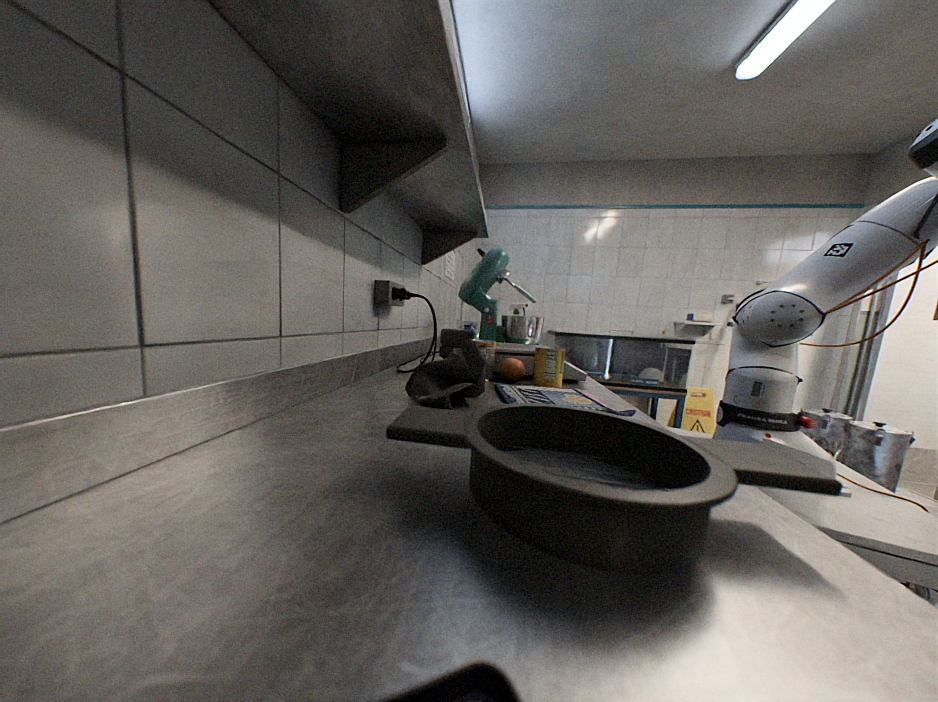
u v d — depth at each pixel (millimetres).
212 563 204
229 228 409
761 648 170
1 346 231
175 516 247
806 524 287
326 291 638
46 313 253
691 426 2551
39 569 192
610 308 2849
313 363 587
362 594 188
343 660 152
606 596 197
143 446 315
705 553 241
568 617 181
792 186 2499
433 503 284
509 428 403
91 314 280
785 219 2527
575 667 155
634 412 594
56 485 255
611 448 386
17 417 242
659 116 2120
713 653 166
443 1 357
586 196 2784
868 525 509
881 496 608
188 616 169
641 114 2111
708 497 207
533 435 416
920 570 457
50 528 226
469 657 157
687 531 220
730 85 1821
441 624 173
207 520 244
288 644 158
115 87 284
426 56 414
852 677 158
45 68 242
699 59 1660
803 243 2523
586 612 185
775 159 2499
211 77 369
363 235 775
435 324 868
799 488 248
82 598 175
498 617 179
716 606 195
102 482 285
